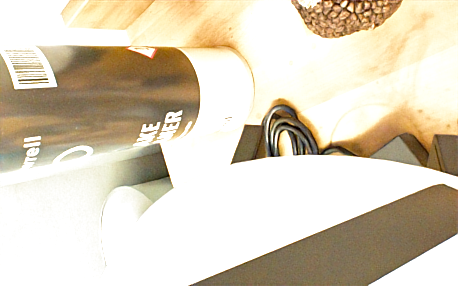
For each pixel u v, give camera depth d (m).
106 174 1.377
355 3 0.192
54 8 0.259
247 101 0.295
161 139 0.258
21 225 1.159
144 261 0.050
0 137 0.179
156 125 0.242
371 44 0.233
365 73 0.238
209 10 0.316
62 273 1.195
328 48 0.252
